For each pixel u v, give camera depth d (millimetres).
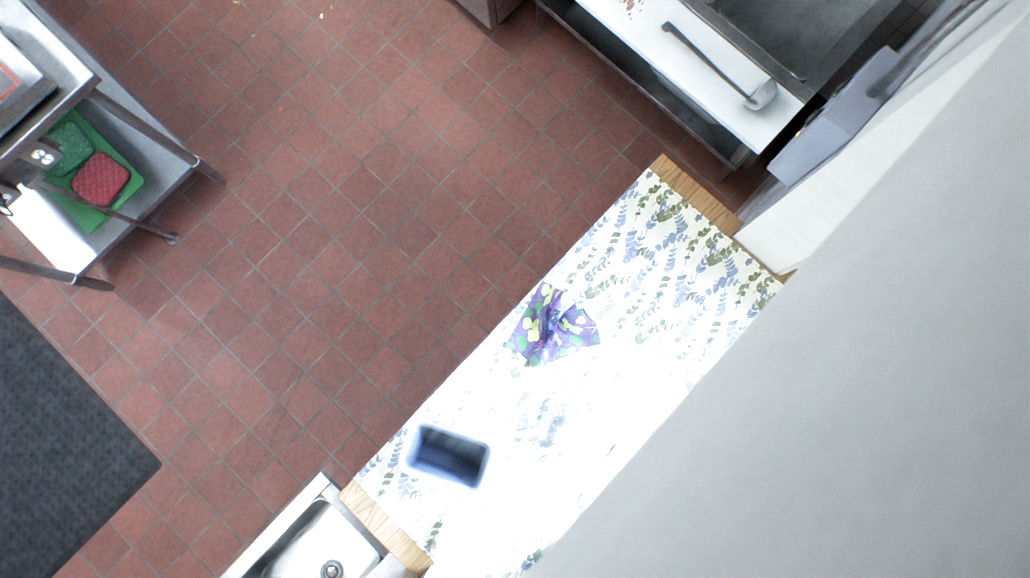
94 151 2465
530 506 1616
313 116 2748
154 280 2646
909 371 271
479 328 2593
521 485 1624
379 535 1611
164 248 2667
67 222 2442
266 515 2492
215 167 2719
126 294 2639
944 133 564
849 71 2501
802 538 239
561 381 1663
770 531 264
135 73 2793
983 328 247
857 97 1141
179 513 2498
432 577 1538
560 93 2746
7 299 2640
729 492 334
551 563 544
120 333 2614
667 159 1754
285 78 2778
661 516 396
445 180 2694
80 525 2487
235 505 2500
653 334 1679
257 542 1652
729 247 1712
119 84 2531
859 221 574
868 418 269
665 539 359
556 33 2790
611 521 486
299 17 2822
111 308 2631
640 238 1720
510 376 1668
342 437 2534
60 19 2840
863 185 1136
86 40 2822
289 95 2765
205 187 2706
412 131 2730
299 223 2675
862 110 1137
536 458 1634
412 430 1519
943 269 326
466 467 1629
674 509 386
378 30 2806
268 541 1652
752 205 2059
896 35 2212
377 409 2549
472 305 2608
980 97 555
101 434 2541
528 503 1617
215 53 2802
